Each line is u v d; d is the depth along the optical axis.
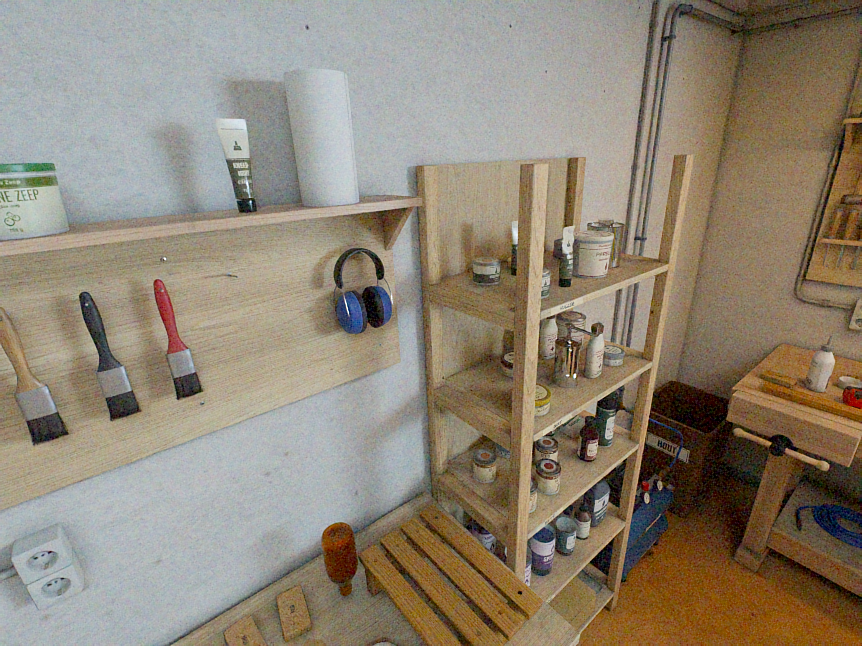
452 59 1.043
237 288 0.842
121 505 0.842
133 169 0.716
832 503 1.988
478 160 1.179
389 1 0.910
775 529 1.876
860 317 1.866
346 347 1.036
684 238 2.154
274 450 1.021
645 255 1.940
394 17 0.926
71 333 0.698
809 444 1.553
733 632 1.700
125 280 0.725
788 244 2.034
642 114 1.601
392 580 0.999
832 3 1.729
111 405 0.716
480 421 1.108
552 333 1.375
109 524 0.837
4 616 0.769
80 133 0.664
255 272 0.855
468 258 1.245
